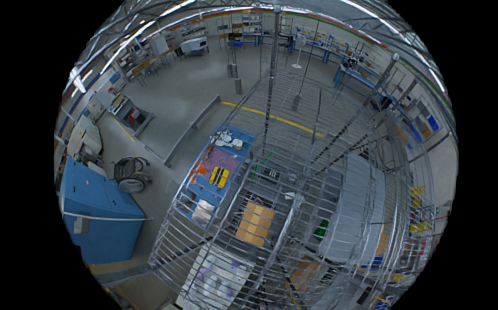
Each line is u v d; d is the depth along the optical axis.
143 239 1.280
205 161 1.067
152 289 0.762
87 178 0.597
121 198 1.200
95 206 0.501
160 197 1.685
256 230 0.615
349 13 0.085
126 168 1.444
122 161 1.376
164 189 1.755
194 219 0.830
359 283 0.302
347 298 0.258
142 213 1.414
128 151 2.113
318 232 0.888
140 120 2.239
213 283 0.595
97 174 0.929
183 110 2.612
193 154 2.063
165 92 3.137
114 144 2.245
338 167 1.940
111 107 1.817
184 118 2.481
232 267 0.670
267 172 1.180
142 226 1.395
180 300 0.479
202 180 0.992
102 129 2.721
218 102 2.664
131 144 2.208
